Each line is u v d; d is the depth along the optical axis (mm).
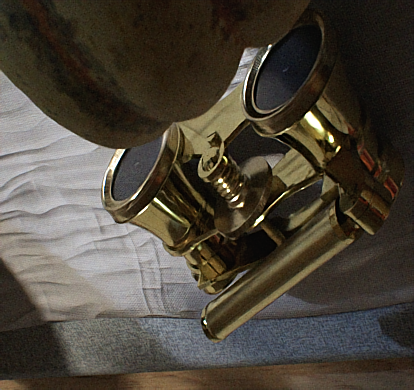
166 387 406
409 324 301
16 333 382
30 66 166
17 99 305
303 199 286
